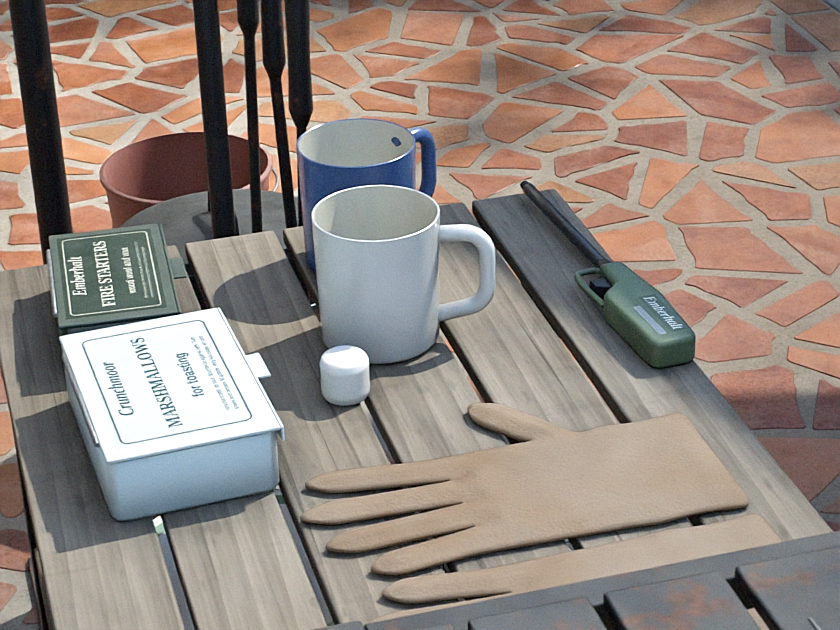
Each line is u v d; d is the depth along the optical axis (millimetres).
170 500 1151
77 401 1214
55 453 1217
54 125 1862
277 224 2280
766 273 2709
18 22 1808
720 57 3384
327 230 1315
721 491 1149
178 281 1407
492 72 3357
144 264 1344
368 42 3488
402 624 805
